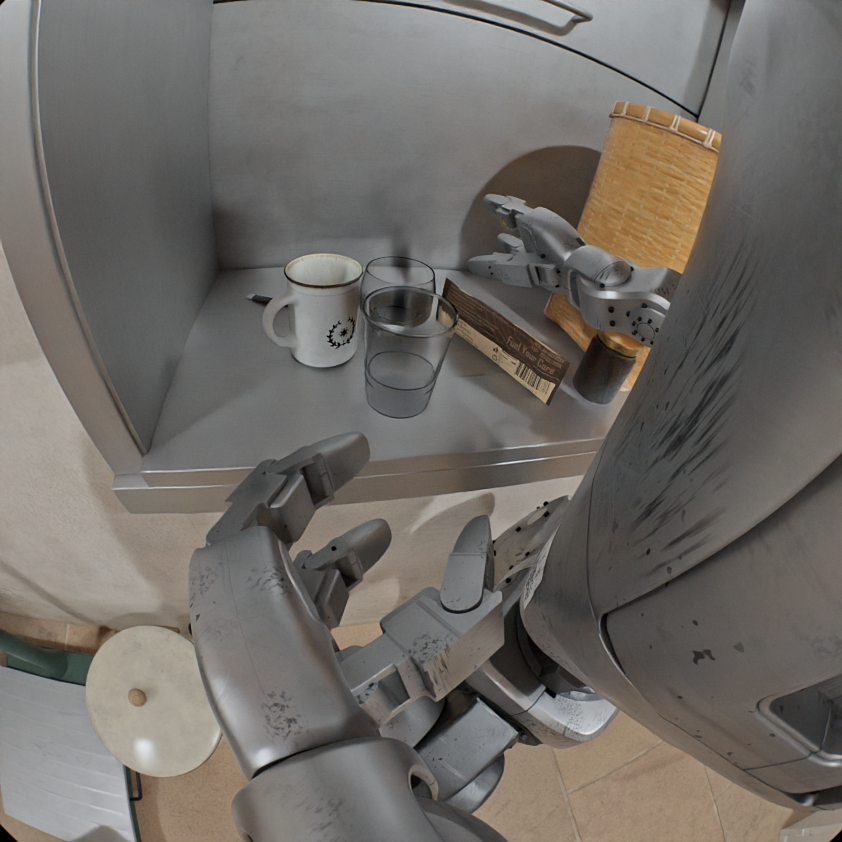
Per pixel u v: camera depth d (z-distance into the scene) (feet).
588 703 0.537
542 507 1.241
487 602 0.366
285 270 1.074
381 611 2.573
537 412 1.283
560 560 0.276
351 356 1.304
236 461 0.952
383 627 0.355
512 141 1.535
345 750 0.195
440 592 0.390
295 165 1.430
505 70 1.259
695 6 0.896
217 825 1.374
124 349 0.776
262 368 1.222
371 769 0.183
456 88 1.306
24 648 1.337
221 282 1.598
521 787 1.939
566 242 0.995
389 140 1.444
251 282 1.625
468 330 1.447
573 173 1.700
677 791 1.767
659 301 0.754
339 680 0.269
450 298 1.449
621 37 1.117
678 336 0.176
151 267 0.903
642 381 0.246
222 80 1.047
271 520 0.459
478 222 1.841
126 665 1.430
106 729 1.135
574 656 0.228
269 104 1.193
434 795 0.240
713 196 0.169
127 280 0.763
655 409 0.186
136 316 0.835
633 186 1.054
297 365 1.259
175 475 0.900
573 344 1.660
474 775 0.545
